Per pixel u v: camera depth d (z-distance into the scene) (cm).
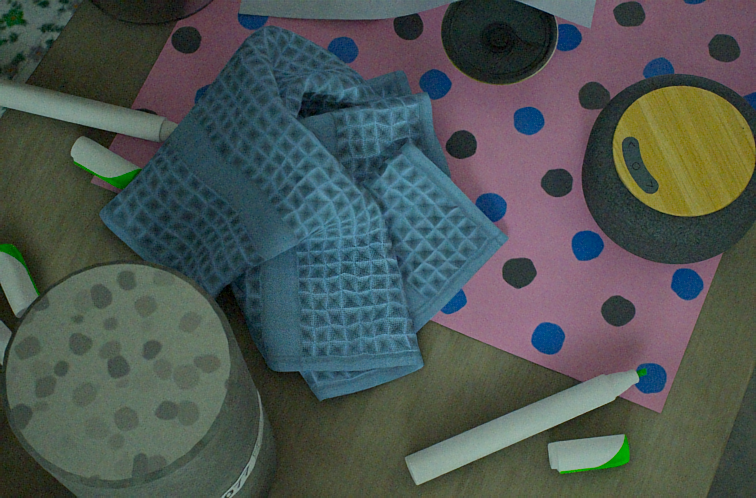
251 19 88.8
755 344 81.4
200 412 62.4
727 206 78.8
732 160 79.5
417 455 78.3
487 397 80.7
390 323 80.6
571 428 80.1
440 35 87.9
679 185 79.1
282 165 80.3
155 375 62.9
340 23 88.6
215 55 88.1
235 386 63.0
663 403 80.3
